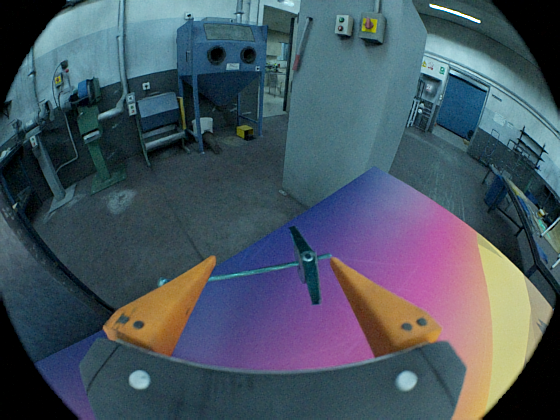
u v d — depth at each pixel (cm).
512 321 15.0
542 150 168.1
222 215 136.5
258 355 18.6
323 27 74.8
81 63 91.6
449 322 20.1
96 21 71.9
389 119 89.8
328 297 25.2
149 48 142.2
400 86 79.3
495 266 27.5
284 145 239.4
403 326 5.2
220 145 228.7
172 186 158.5
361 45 67.8
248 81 205.7
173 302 6.8
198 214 135.0
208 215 135.2
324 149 115.1
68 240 94.3
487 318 18.2
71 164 140.1
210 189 158.8
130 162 190.1
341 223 37.1
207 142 210.3
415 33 61.7
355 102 86.5
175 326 6.3
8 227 7.6
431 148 340.3
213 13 160.3
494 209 178.5
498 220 160.9
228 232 125.0
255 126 292.0
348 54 75.1
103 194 141.7
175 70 182.7
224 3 157.4
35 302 12.5
